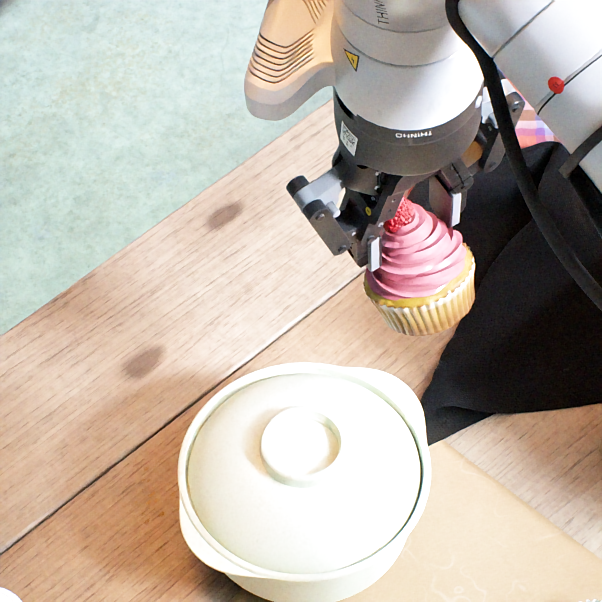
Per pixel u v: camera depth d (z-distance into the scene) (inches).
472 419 47.95
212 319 50.04
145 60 99.86
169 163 95.39
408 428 44.68
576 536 45.89
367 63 31.90
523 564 45.37
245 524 42.30
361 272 51.08
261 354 49.34
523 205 51.66
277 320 49.99
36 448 47.61
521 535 45.87
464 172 37.37
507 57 27.45
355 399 44.23
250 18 101.70
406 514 42.93
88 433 47.87
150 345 49.54
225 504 42.63
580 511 46.31
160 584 45.21
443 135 33.69
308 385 44.49
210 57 99.94
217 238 51.74
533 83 27.34
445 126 33.44
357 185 35.75
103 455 47.46
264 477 42.64
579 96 26.89
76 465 47.29
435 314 39.52
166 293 50.59
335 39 32.53
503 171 51.07
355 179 35.58
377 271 39.70
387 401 45.07
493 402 48.08
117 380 48.87
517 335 49.17
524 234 49.68
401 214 39.03
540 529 45.97
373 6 30.23
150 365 49.15
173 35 100.98
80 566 45.54
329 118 54.43
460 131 33.99
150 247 51.57
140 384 48.78
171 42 100.66
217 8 102.21
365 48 31.54
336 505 42.27
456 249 39.40
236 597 44.94
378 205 36.73
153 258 51.33
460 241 39.65
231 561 42.20
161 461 47.34
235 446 43.29
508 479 46.90
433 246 39.06
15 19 101.87
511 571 45.25
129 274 51.00
